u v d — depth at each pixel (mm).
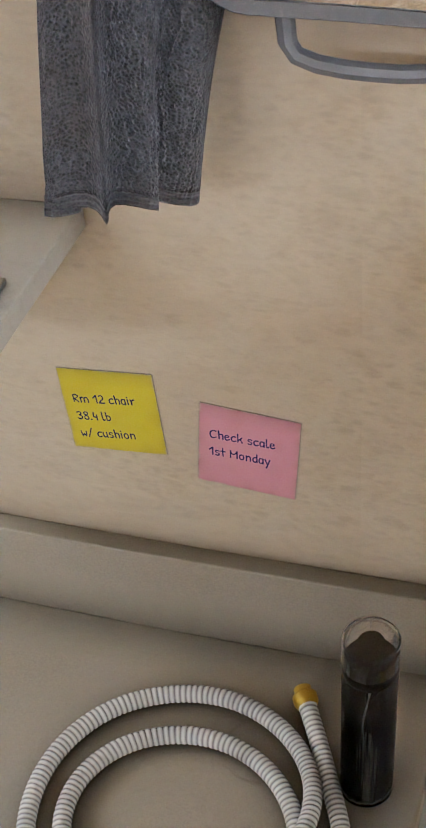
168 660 1100
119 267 918
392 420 933
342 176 822
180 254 896
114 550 1080
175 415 991
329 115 797
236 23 775
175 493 1043
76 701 1072
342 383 926
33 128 865
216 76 802
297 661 1091
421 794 981
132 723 1052
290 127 810
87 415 1016
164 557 1068
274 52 781
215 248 885
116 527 1089
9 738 1046
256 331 919
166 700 1056
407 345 889
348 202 832
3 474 1089
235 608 1082
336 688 1066
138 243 901
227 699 1047
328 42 766
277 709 1054
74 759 1027
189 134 779
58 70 728
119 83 734
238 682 1078
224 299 909
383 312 878
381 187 818
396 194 818
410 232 833
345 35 760
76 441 1038
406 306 869
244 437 983
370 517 999
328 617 1056
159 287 919
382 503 986
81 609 1142
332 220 844
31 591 1147
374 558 1025
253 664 1091
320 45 769
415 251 840
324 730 1021
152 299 928
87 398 1005
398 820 964
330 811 961
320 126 804
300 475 992
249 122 816
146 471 1037
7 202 903
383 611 1033
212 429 988
